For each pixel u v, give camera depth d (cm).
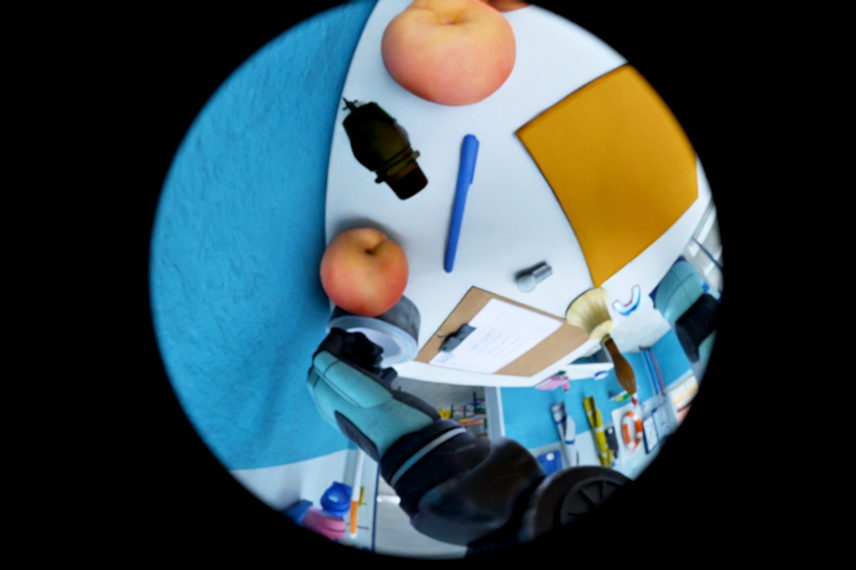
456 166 15.2
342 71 9.6
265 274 11.3
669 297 22.8
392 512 192.2
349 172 15.4
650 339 232.8
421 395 323.5
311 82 7.5
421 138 13.7
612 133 10.2
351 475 75.5
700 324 13.7
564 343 33.3
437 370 40.5
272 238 11.2
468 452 6.8
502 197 16.8
